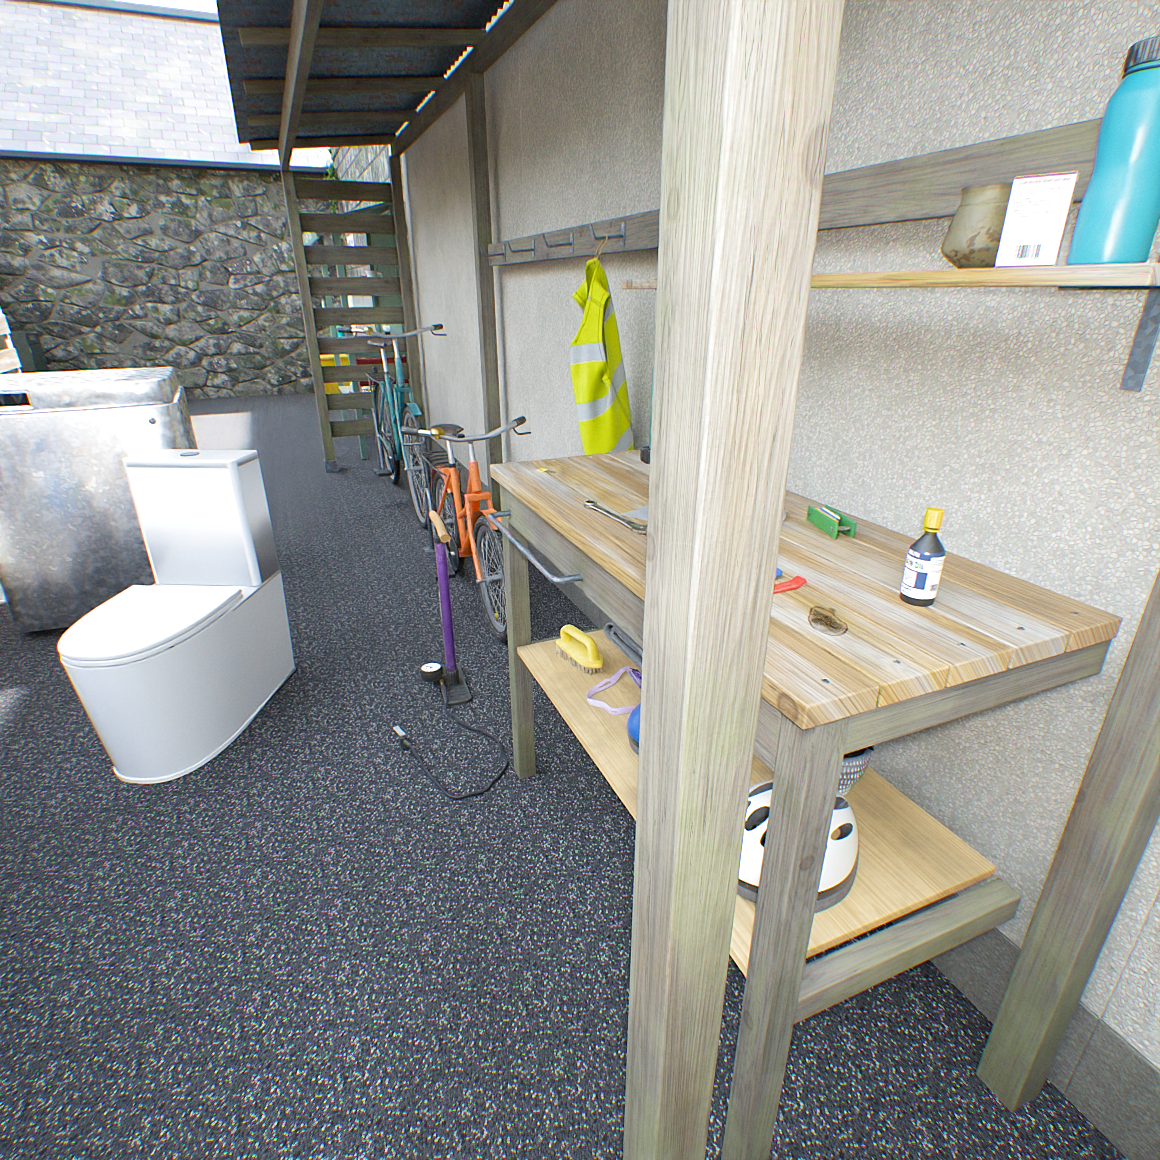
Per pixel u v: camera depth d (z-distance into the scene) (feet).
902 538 3.670
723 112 1.160
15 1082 3.938
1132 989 3.406
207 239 27.015
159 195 25.926
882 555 3.440
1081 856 3.153
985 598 2.959
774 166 1.218
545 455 10.029
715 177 1.207
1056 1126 3.696
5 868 5.403
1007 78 3.261
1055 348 3.256
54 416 8.125
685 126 1.264
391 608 9.770
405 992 4.426
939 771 4.297
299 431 22.125
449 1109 3.793
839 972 3.083
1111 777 2.972
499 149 9.753
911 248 3.885
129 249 26.132
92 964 4.626
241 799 6.118
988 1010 4.219
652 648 1.741
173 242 26.650
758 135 1.186
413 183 15.043
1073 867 3.197
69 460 8.344
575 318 8.276
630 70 6.277
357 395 16.923
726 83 1.143
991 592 3.016
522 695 5.997
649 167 6.244
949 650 2.538
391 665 8.286
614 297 7.269
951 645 2.574
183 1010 4.326
